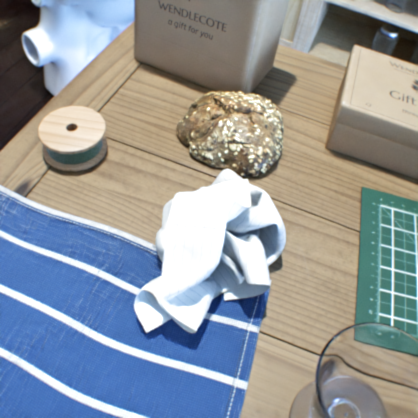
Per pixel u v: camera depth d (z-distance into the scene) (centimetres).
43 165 45.5
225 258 36.4
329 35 203.1
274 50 56.2
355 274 41.5
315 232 44.0
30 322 35.4
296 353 36.4
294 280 40.5
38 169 45.1
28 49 157.8
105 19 151.1
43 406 31.7
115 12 149.2
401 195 48.1
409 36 210.0
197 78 54.7
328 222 44.9
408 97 48.1
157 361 34.7
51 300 36.8
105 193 44.2
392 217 45.8
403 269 42.1
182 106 52.9
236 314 37.8
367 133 47.5
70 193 43.8
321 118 54.3
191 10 48.3
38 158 46.0
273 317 38.2
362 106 46.0
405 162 48.6
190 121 48.4
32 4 217.9
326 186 47.7
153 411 32.4
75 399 32.3
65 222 41.4
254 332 37.0
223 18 47.2
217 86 54.1
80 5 142.1
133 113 51.4
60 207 42.7
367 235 44.1
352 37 204.7
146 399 32.9
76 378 33.2
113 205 43.5
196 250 33.6
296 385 34.8
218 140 46.5
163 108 52.4
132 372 34.0
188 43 51.7
